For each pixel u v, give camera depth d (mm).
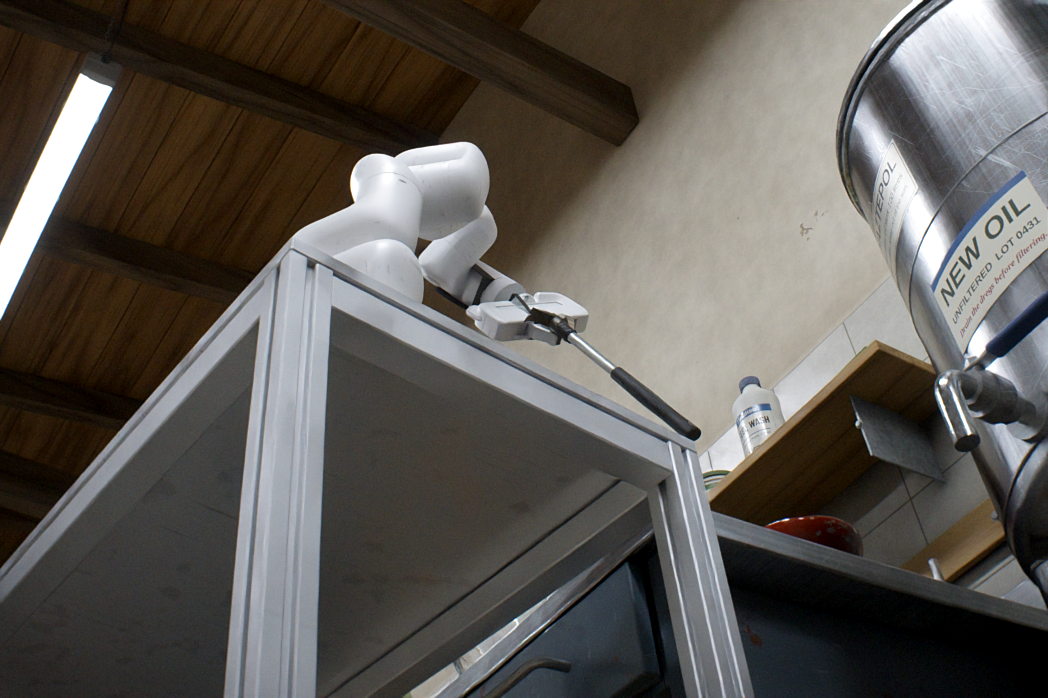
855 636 1295
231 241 4537
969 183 1215
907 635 1352
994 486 1114
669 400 2513
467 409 1056
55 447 5104
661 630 1121
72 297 4529
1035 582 1119
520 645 1270
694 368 2486
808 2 2681
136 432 1013
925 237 1267
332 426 1050
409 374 965
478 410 1001
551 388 1042
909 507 1831
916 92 1346
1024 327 1004
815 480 1938
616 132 3141
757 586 1247
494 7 4114
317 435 801
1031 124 1188
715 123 2814
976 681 1362
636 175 3037
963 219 1206
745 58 2817
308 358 852
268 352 858
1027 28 1282
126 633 1228
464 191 1575
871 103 1428
